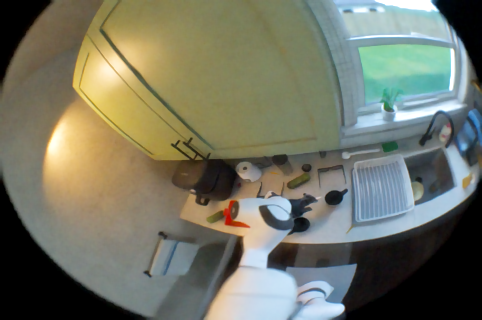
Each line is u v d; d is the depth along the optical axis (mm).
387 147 588
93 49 221
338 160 748
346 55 384
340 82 476
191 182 729
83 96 424
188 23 182
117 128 566
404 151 516
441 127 355
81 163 476
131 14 157
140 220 655
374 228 346
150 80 305
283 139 376
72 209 318
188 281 593
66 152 407
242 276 111
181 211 946
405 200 329
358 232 380
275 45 195
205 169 785
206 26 185
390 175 479
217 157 524
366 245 627
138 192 730
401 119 469
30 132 197
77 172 439
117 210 562
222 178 876
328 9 266
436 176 331
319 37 374
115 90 359
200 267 796
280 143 383
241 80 265
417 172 480
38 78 205
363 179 577
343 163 716
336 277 228
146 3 139
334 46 372
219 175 862
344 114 590
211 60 241
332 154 799
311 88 235
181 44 220
